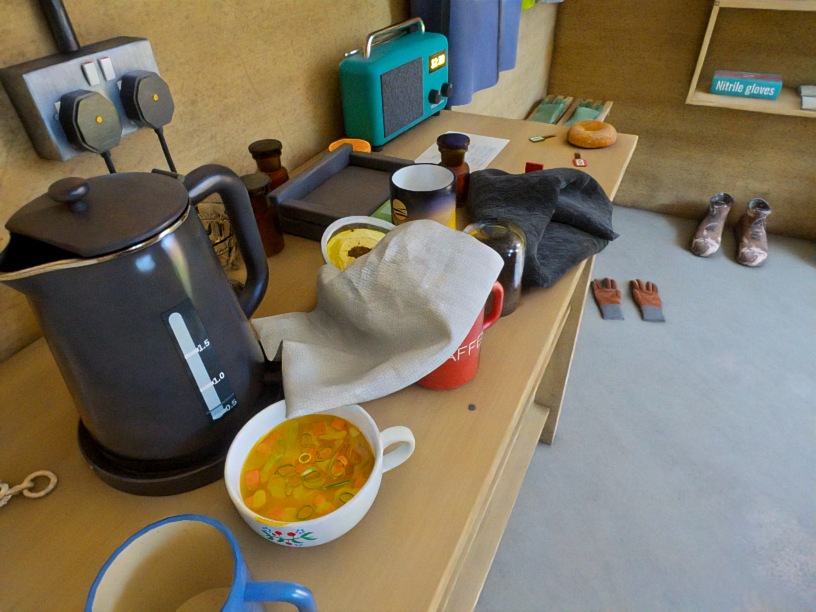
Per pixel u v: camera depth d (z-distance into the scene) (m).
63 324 0.347
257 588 0.295
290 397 0.409
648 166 2.410
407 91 0.951
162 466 0.425
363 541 0.397
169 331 0.370
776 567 1.229
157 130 0.595
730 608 1.165
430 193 0.602
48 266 0.320
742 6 1.727
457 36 1.063
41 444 0.478
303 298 0.632
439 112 1.101
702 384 1.671
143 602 0.327
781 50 1.956
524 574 1.237
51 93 0.502
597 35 2.201
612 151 0.930
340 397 0.408
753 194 2.278
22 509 0.428
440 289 0.448
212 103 0.728
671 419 1.570
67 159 0.531
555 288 0.630
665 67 2.156
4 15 0.487
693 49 2.078
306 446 0.445
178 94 0.676
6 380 0.542
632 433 1.536
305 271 0.676
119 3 0.579
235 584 0.284
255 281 0.528
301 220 0.722
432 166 0.661
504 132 1.017
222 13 0.703
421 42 0.967
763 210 2.161
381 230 0.713
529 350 0.549
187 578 0.351
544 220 0.682
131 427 0.398
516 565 1.254
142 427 0.399
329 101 0.964
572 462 1.468
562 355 1.297
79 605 0.368
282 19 0.805
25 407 0.513
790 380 1.671
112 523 0.415
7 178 0.525
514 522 1.338
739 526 1.309
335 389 0.415
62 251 0.413
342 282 0.480
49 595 0.374
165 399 0.391
